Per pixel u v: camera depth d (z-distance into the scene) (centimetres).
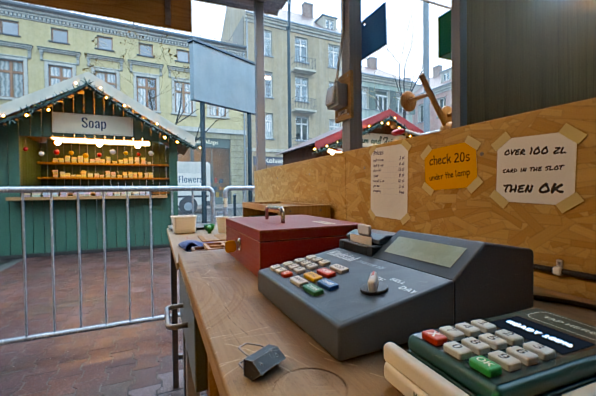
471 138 62.5
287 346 32.3
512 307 38.8
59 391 172.1
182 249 109.8
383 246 47.7
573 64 120.7
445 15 106.9
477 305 36.1
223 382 26.6
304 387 25.5
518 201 54.6
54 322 211.4
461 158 64.7
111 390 172.5
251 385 25.9
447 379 21.3
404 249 44.0
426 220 73.5
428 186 72.6
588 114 45.7
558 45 116.7
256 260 58.2
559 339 23.5
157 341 228.5
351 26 105.0
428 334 23.7
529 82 110.1
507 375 19.2
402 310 31.3
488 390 18.4
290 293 37.9
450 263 36.8
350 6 104.7
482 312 36.4
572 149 47.4
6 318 273.9
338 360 28.5
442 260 38.0
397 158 81.8
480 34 100.0
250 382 26.3
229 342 33.3
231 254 78.0
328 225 62.7
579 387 20.3
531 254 40.4
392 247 46.0
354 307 31.5
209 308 43.0
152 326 254.0
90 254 554.4
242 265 67.7
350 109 102.3
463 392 19.3
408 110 126.1
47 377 185.3
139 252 568.5
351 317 29.5
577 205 47.0
